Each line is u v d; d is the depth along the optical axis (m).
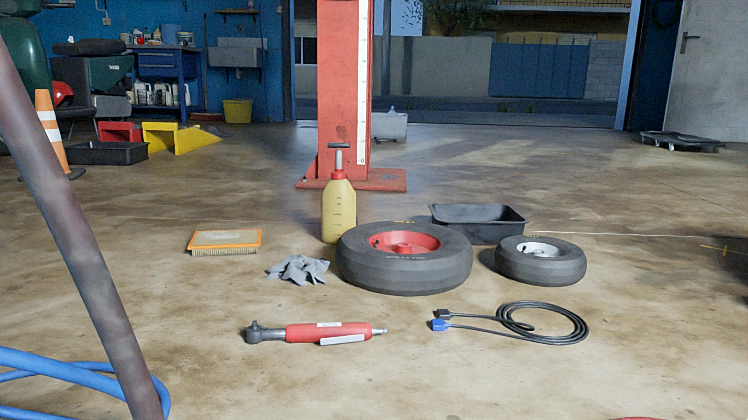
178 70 5.607
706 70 4.944
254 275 1.374
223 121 6.122
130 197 2.215
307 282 1.335
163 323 1.094
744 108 4.983
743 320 1.170
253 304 1.198
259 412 0.811
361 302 1.223
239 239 1.552
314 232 1.772
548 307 1.204
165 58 5.579
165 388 0.830
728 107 5.001
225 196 2.275
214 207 2.079
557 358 0.991
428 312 1.178
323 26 2.406
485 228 1.646
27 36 3.179
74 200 0.223
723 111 5.017
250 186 2.496
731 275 1.453
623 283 1.377
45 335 1.031
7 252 1.501
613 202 2.336
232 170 2.914
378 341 1.041
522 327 1.103
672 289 1.343
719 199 2.454
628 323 1.144
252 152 3.633
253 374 0.914
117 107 4.257
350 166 2.575
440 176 2.878
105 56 4.266
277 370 0.929
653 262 1.547
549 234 1.813
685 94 5.025
